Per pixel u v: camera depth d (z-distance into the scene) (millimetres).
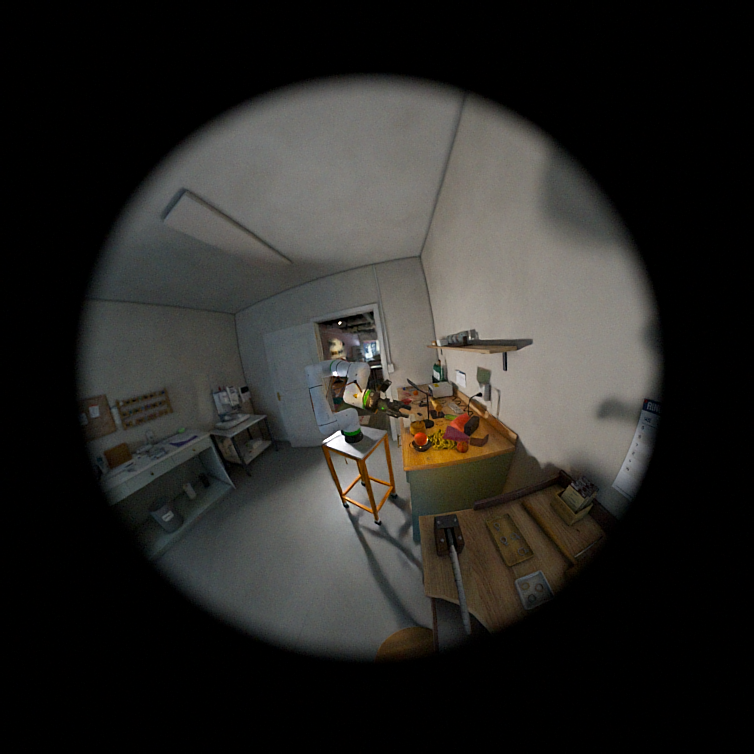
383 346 2132
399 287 1981
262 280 1722
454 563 204
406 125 316
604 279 144
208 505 986
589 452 214
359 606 400
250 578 475
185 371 1502
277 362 2249
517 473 563
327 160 506
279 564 644
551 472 353
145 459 618
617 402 148
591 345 226
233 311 2342
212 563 472
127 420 658
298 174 555
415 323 2028
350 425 1080
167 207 317
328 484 1583
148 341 990
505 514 304
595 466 182
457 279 1052
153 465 615
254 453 1967
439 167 575
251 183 499
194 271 993
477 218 571
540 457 428
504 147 192
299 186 645
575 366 290
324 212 940
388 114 260
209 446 1264
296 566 652
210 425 1766
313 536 931
